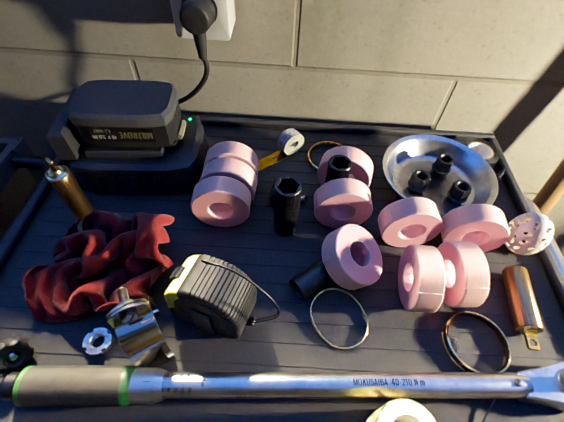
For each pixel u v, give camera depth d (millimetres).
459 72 536
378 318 380
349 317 379
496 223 381
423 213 383
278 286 398
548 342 372
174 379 310
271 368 344
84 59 546
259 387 309
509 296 389
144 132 412
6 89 595
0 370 313
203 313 324
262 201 472
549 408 334
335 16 480
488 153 530
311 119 616
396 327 374
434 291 338
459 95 567
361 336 367
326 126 556
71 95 445
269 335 364
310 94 577
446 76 542
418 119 606
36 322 362
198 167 463
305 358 352
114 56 540
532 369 334
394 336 369
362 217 429
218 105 601
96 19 497
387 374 322
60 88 589
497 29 485
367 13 475
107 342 345
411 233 424
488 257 433
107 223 395
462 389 316
